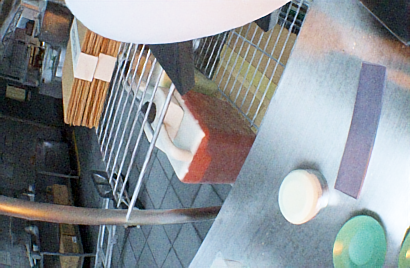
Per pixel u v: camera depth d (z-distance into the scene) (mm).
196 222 1686
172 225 1891
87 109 567
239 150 616
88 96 560
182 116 590
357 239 268
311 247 327
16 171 4097
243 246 429
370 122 273
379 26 289
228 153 598
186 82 66
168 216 483
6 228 3044
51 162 4140
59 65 4807
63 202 3863
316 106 365
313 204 289
